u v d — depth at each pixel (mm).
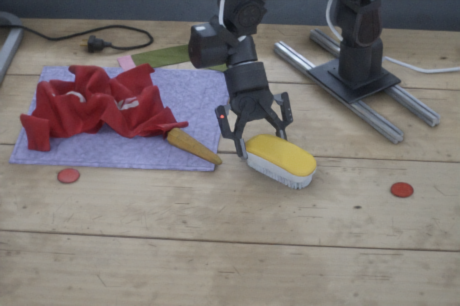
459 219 1576
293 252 1520
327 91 1869
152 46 2011
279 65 1948
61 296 1446
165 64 1951
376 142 1744
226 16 1638
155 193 1636
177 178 1667
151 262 1504
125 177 1670
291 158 1631
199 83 1891
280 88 1883
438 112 1816
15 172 1683
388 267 1490
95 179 1667
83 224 1575
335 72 1870
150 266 1497
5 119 1810
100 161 1699
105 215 1592
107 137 1754
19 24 2044
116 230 1563
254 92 1677
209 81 1896
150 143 1739
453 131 1768
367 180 1659
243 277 1477
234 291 1453
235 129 1680
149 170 1685
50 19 2108
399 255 1511
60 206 1611
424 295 1441
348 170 1681
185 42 2022
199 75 1913
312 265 1496
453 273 1477
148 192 1638
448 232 1552
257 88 1662
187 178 1667
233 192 1636
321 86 1881
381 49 1842
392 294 1444
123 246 1533
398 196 1621
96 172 1682
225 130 1655
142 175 1674
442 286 1456
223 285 1464
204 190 1641
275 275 1480
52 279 1474
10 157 1711
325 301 1435
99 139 1750
